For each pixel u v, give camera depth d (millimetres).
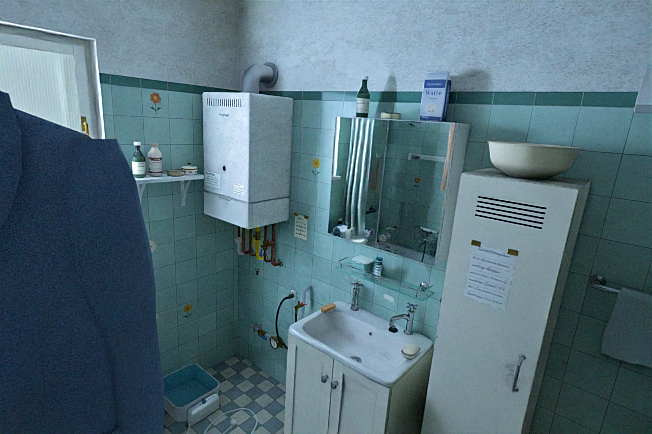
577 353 1446
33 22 1625
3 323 483
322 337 2001
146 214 2175
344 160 1811
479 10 1484
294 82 2164
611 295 1348
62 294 521
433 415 1529
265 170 2119
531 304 1223
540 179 1257
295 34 2103
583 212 1362
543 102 1388
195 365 2626
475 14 1496
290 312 2494
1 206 447
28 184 476
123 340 595
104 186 529
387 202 1693
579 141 1337
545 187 1145
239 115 2004
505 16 1430
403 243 1673
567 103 1342
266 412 2411
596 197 1331
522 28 1401
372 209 1751
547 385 1534
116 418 618
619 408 1387
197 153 2343
